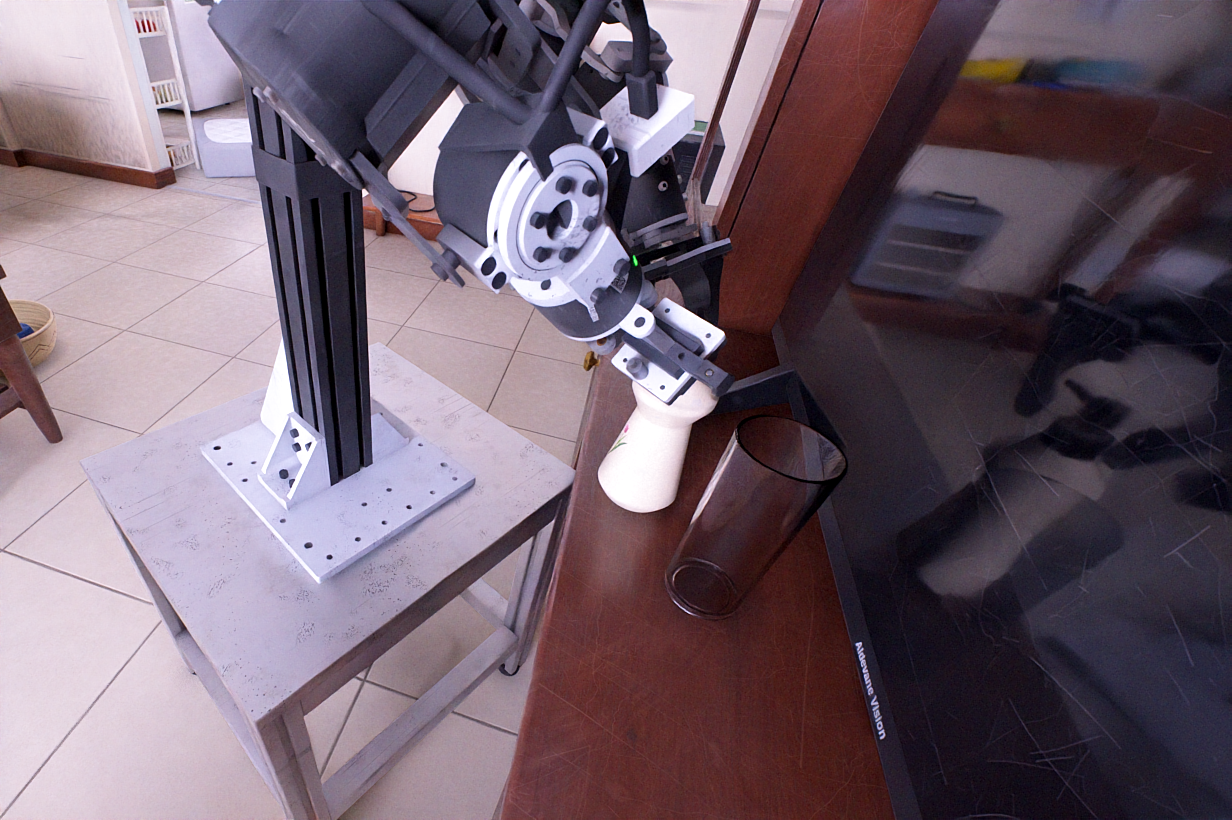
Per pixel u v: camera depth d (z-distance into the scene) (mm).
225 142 2928
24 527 1152
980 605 259
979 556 267
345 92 200
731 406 606
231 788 819
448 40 205
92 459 639
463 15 202
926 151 415
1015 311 285
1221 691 165
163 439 672
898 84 493
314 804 618
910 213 414
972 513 278
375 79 202
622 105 253
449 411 750
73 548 1121
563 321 294
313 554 545
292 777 537
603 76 373
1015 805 217
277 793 601
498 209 209
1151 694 182
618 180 252
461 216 229
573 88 220
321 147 225
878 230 458
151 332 1754
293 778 540
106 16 2323
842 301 491
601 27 1841
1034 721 219
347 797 696
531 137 190
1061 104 291
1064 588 221
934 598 288
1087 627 208
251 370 1631
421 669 975
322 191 421
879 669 316
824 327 514
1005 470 265
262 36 193
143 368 1604
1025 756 218
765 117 631
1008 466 264
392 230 2504
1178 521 187
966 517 281
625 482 487
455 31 204
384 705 924
